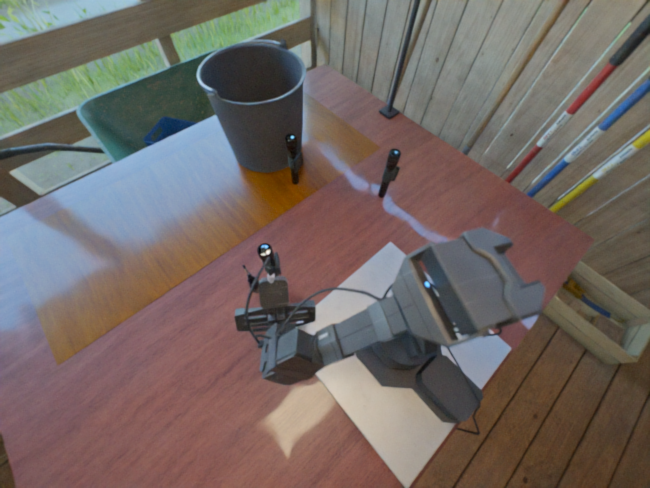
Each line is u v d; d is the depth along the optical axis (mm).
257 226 828
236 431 582
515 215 869
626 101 937
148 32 1335
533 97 1231
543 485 1116
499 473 1131
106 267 753
